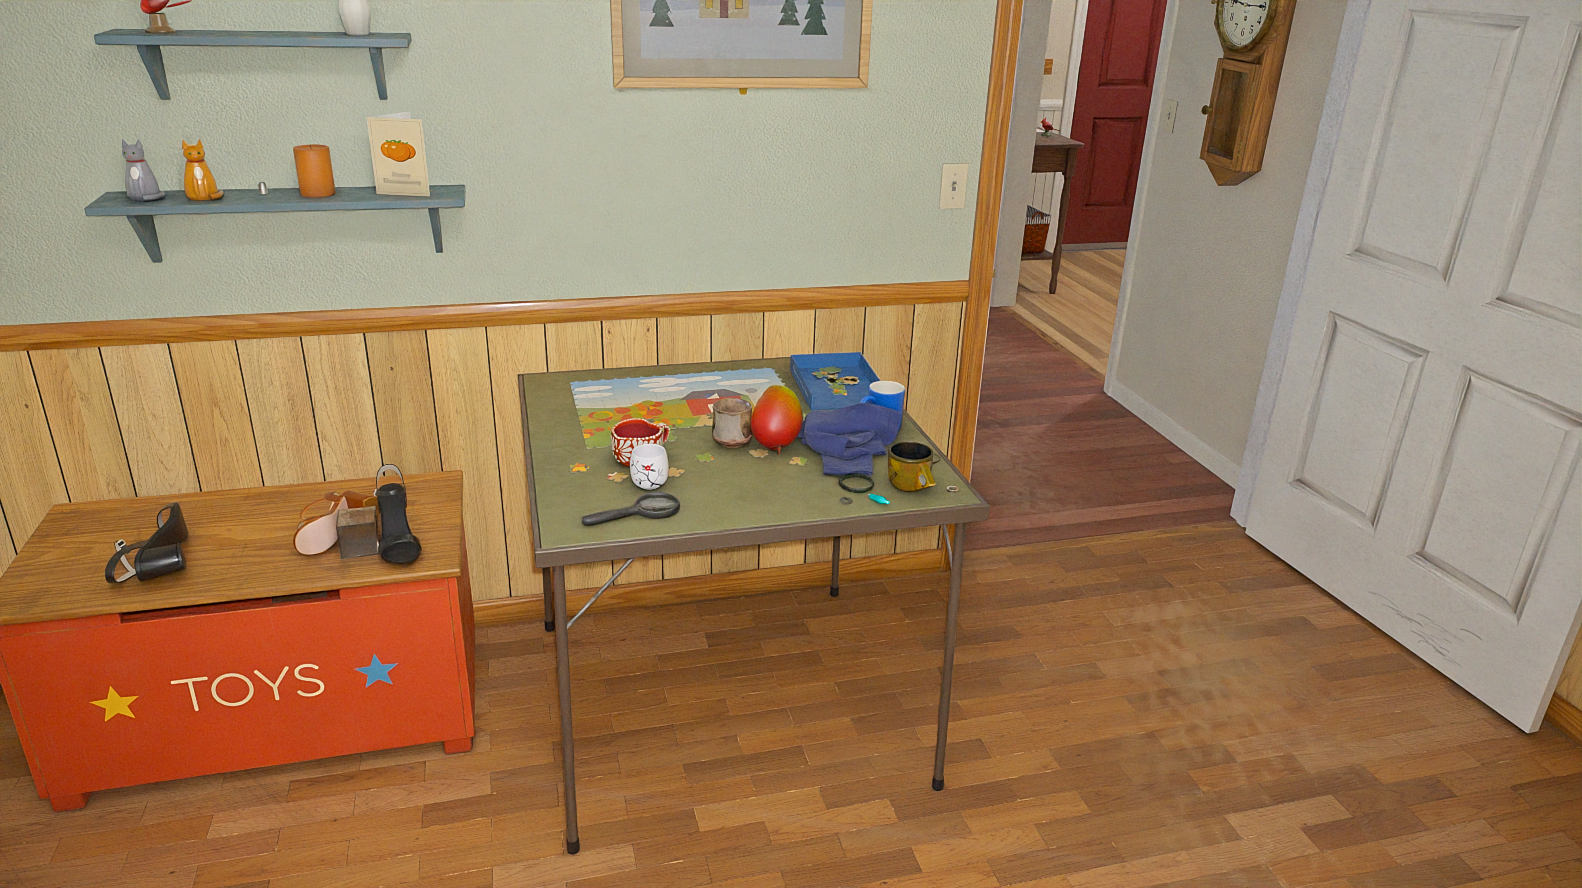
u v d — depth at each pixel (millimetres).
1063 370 4839
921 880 2195
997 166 2771
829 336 2860
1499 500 2662
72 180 2260
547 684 2721
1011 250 5535
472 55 2357
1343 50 3007
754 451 2285
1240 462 3811
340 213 2421
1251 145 3538
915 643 2930
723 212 2646
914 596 3139
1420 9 2720
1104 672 2842
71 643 2129
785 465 2234
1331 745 2613
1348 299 3026
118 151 2260
